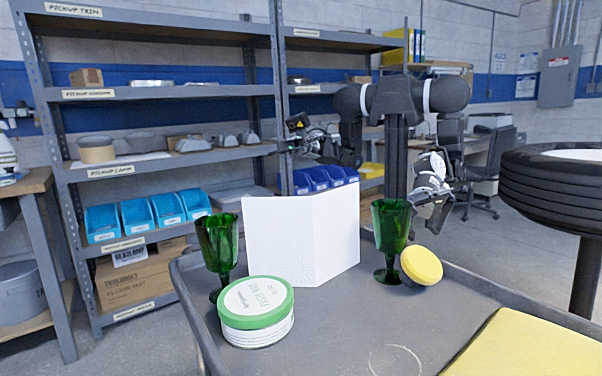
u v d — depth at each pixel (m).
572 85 3.929
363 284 0.576
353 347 0.428
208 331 0.431
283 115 2.037
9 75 1.626
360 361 0.404
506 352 0.382
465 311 0.488
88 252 1.547
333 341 0.441
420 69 3.213
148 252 1.902
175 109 2.097
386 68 3.003
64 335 1.451
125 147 1.970
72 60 1.754
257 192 2.360
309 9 2.530
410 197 0.671
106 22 1.620
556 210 1.043
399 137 0.963
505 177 1.257
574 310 1.310
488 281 0.512
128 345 1.580
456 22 3.627
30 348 1.601
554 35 4.038
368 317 0.487
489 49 4.114
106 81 1.857
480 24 3.903
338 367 0.397
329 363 0.404
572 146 1.378
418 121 0.908
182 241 1.914
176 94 1.650
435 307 0.501
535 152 1.204
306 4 2.508
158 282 1.798
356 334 0.452
